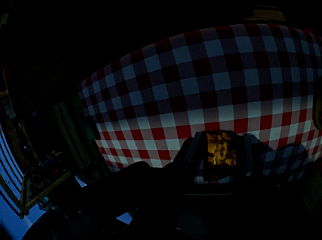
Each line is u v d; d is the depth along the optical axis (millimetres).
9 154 1576
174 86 91
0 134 1334
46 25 145
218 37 64
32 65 164
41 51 157
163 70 90
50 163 1993
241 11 192
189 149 70
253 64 60
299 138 51
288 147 60
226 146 63
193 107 91
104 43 350
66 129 1854
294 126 53
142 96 106
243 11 188
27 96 316
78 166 2333
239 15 203
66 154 2479
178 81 89
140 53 91
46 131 2922
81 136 1642
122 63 101
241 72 66
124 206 55
